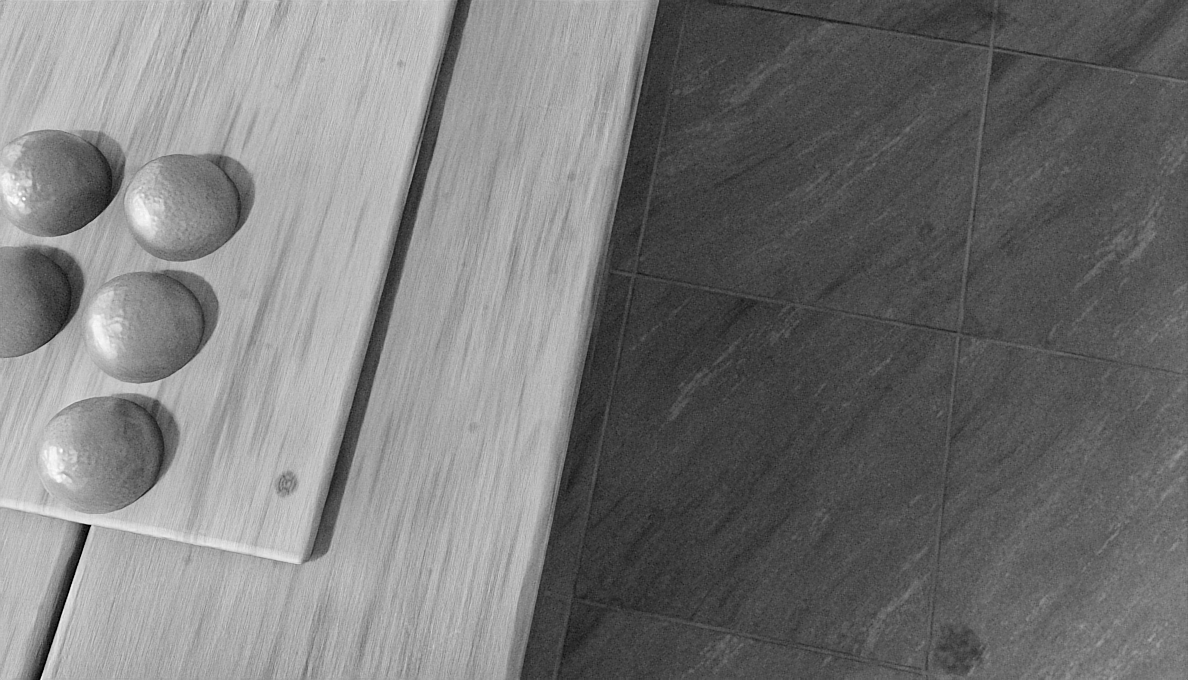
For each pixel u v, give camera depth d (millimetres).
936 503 1483
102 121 515
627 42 544
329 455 473
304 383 481
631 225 1590
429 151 526
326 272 496
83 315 471
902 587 1451
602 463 1491
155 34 528
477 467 484
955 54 1675
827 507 1479
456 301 505
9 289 466
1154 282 1576
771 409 1516
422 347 499
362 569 471
